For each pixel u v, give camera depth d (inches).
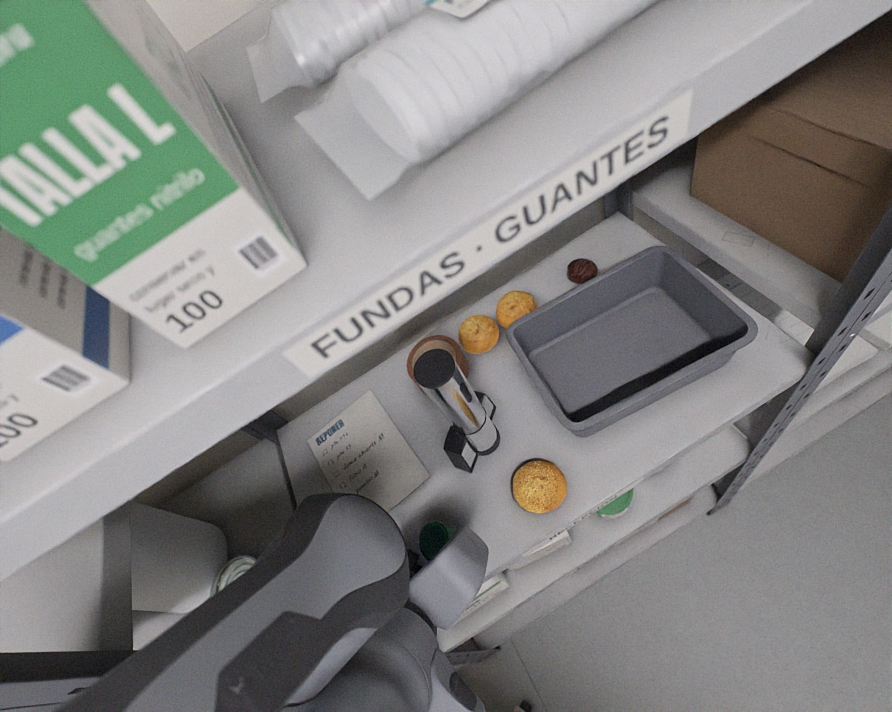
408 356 31.71
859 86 20.35
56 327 7.08
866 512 47.90
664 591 50.13
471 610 36.55
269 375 7.64
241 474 33.60
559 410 24.55
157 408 7.40
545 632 51.81
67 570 16.32
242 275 7.49
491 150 7.98
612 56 8.21
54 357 7.02
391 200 8.20
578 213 33.97
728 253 27.11
